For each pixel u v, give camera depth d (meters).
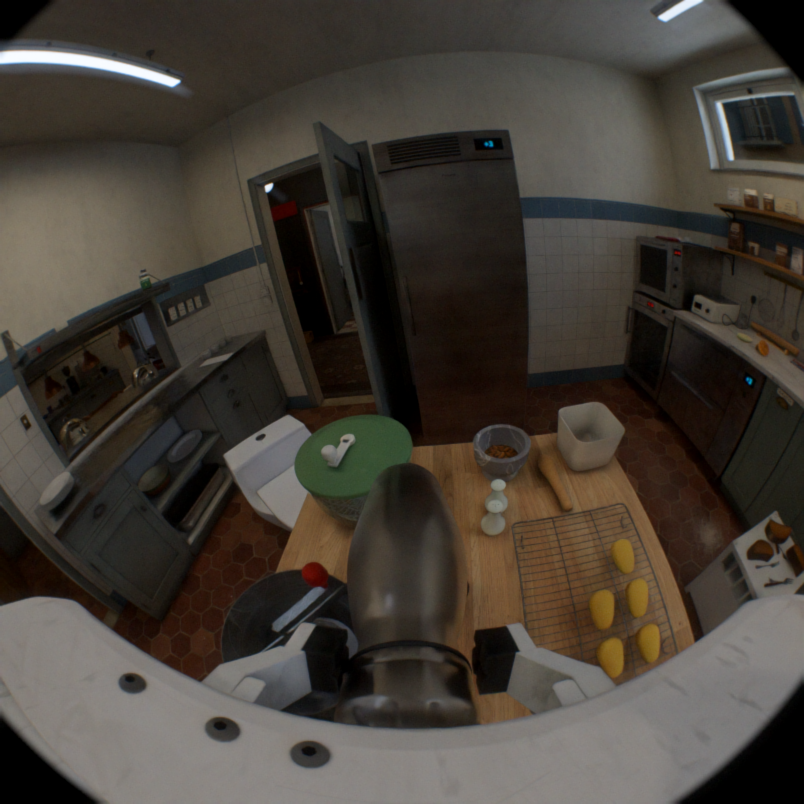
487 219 1.322
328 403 2.998
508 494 0.633
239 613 0.309
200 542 1.563
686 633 0.195
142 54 0.435
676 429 1.585
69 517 0.688
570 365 2.395
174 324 2.020
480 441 0.704
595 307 2.097
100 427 1.279
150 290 1.494
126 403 1.539
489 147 1.125
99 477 0.920
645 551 0.370
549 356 2.386
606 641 0.251
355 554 0.134
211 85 1.063
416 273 1.521
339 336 4.921
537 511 0.569
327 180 1.262
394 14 0.766
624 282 1.932
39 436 0.824
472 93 1.411
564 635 0.317
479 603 0.423
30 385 1.951
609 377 2.385
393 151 1.204
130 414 1.509
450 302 1.576
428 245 1.437
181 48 0.563
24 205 0.537
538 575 0.439
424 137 1.146
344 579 0.517
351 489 0.532
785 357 0.600
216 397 1.924
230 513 1.829
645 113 1.088
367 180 1.872
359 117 1.617
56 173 0.682
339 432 0.674
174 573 1.219
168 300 1.941
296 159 1.823
